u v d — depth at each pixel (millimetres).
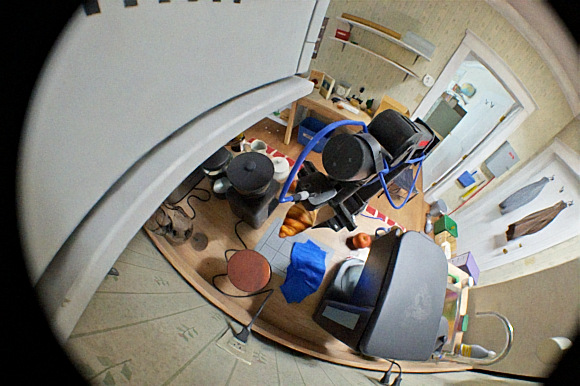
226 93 103
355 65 1441
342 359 267
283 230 324
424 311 193
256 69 113
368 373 255
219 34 58
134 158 55
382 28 883
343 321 243
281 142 2051
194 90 74
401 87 1390
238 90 113
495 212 1278
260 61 109
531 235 646
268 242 503
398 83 1374
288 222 329
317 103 1413
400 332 167
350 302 278
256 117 143
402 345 153
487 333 300
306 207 234
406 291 211
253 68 109
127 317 62
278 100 158
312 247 530
